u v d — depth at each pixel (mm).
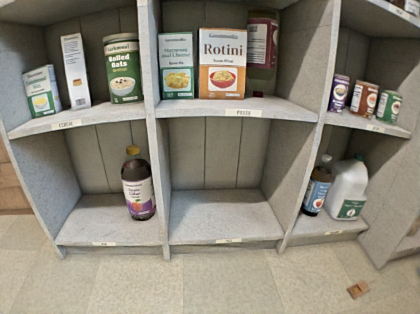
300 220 730
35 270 677
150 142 476
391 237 559
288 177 637
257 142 789
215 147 801
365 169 611
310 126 481
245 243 732
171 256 748
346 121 439
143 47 350
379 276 595
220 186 909
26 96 489
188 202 836
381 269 617
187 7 500
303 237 729
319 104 425
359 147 711
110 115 434
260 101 527
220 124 746
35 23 425
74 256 743
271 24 435
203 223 735
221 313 567
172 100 525
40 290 610
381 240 610
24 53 435
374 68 530
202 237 681
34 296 588
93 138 759
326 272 648
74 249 736
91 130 739
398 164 515
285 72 562
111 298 608
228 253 751
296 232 681
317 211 719
